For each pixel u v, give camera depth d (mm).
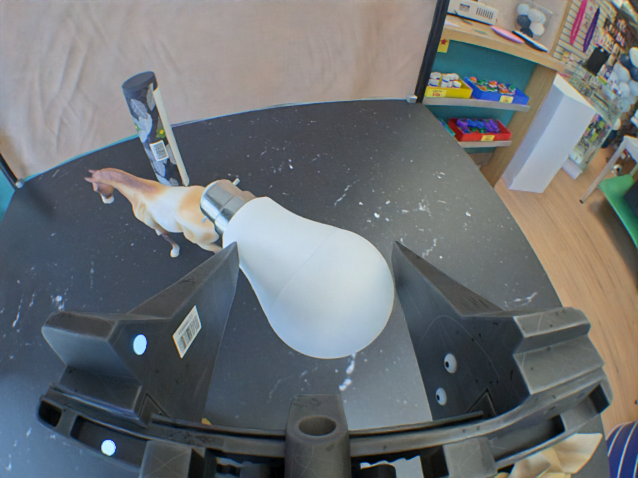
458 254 402
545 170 1469
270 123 549
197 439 54
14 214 399
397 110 608
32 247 360
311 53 504
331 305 105
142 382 57
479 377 64
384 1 426
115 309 324
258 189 448
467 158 531
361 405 287
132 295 338
